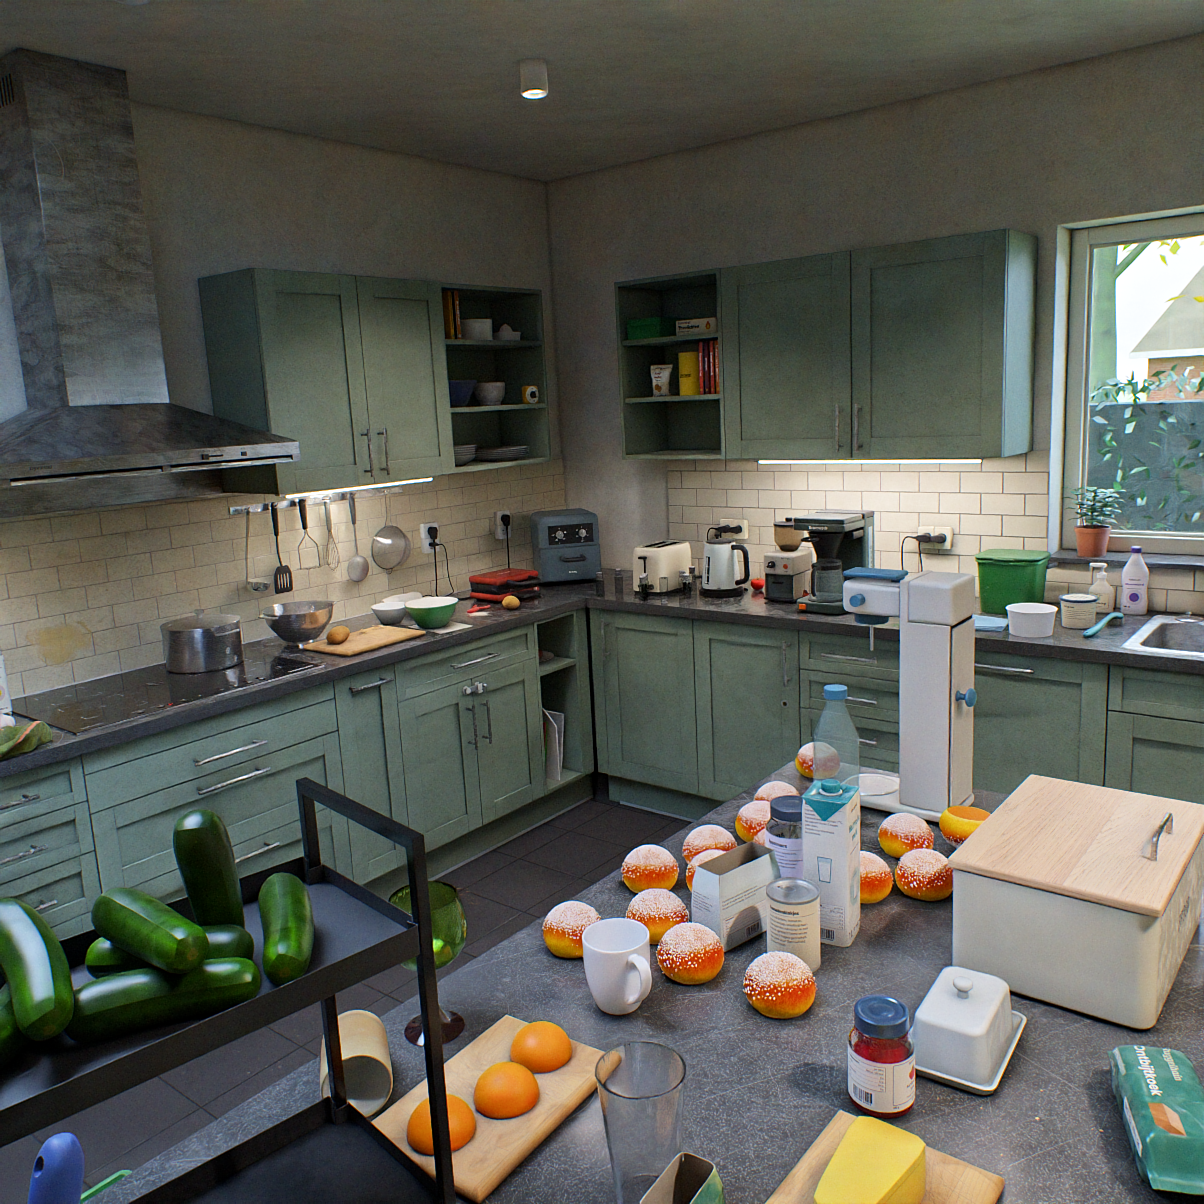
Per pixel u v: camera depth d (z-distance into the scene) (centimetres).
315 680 322.1
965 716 189.7
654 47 300.5
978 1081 117.6
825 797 147.1
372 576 413.6
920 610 184.2
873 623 193.9
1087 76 333.2
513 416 455.7
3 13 251.9
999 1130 111.3
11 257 297.5
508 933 339.0
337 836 335.9
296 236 375.6
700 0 266.4
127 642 336.9
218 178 350.2
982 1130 111.4
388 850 354.5
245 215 359.1
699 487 452.3
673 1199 87.8
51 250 284.7
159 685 314.8
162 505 342.6
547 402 443.7
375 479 370.7
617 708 425.9
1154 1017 126.2
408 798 358.8
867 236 387.1
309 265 380.8
